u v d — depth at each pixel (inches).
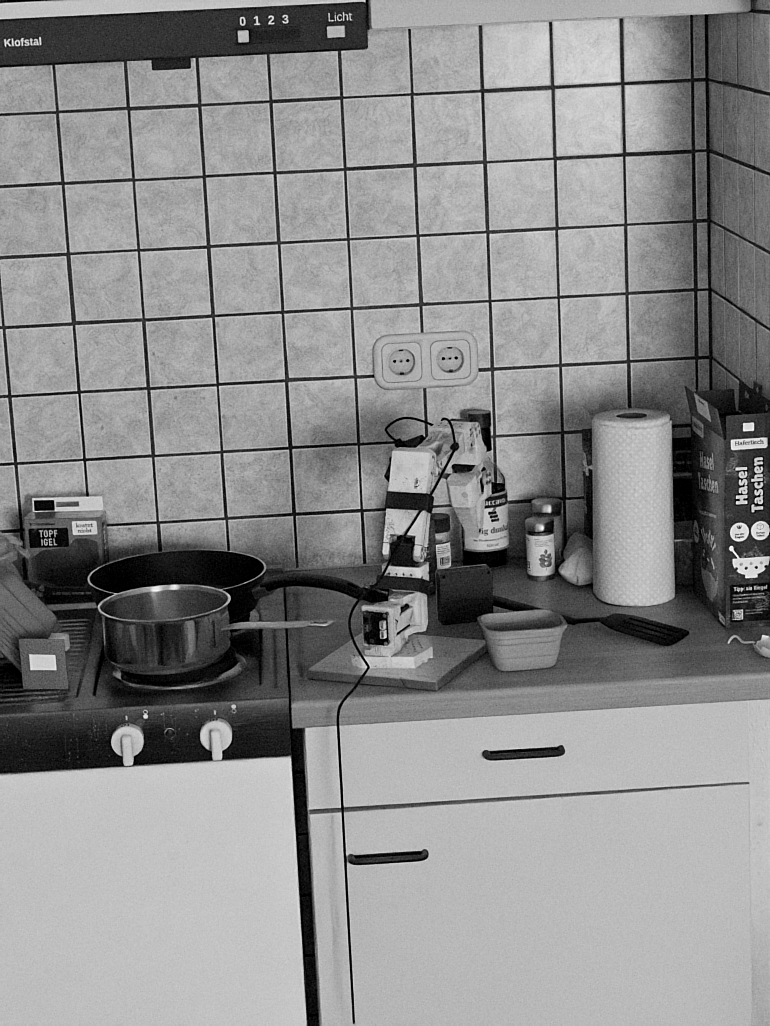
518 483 131.33
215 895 110.22
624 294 129.16
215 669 111.57
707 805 110.97
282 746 108.48
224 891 110.20
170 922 110.41
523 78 126.01
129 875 109.74
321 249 127.58
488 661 112.69
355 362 129.21
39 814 108.77
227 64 124.95
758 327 117.18
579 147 127.05
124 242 126.88
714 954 112.82
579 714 109.55
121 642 110.33
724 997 113.38
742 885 112.04
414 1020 112.75
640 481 119.12
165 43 111.15
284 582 117.81
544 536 126.24
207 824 109.35
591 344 129.68
